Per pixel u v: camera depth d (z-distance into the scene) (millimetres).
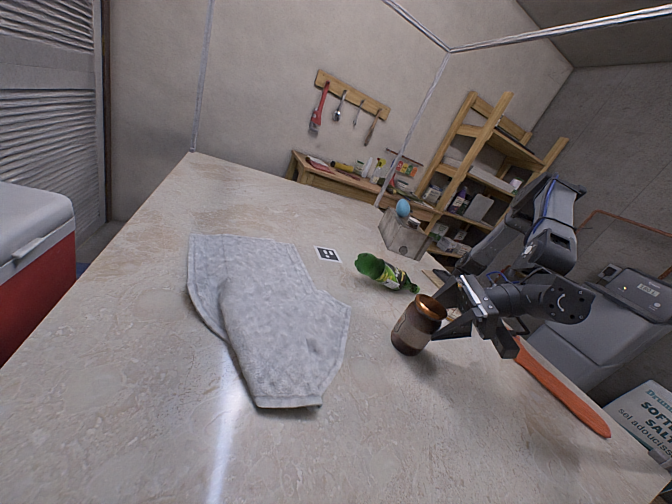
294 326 393
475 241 2751
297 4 1421
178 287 416
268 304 426
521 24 1866
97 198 1494
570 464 410
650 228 1610
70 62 1043
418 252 971
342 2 1478
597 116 2002
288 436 289
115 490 207
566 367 1490
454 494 303
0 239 433
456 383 472
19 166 895
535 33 859
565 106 2212
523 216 626
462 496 305
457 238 2761
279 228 763
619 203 1805
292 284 536
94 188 1437
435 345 551
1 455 200
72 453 215
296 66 1575
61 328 295
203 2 1304
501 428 420
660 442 1358
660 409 1387
